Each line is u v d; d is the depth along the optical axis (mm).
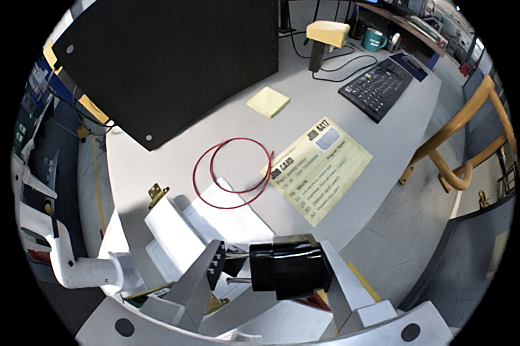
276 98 374
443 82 1620
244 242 265
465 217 604
